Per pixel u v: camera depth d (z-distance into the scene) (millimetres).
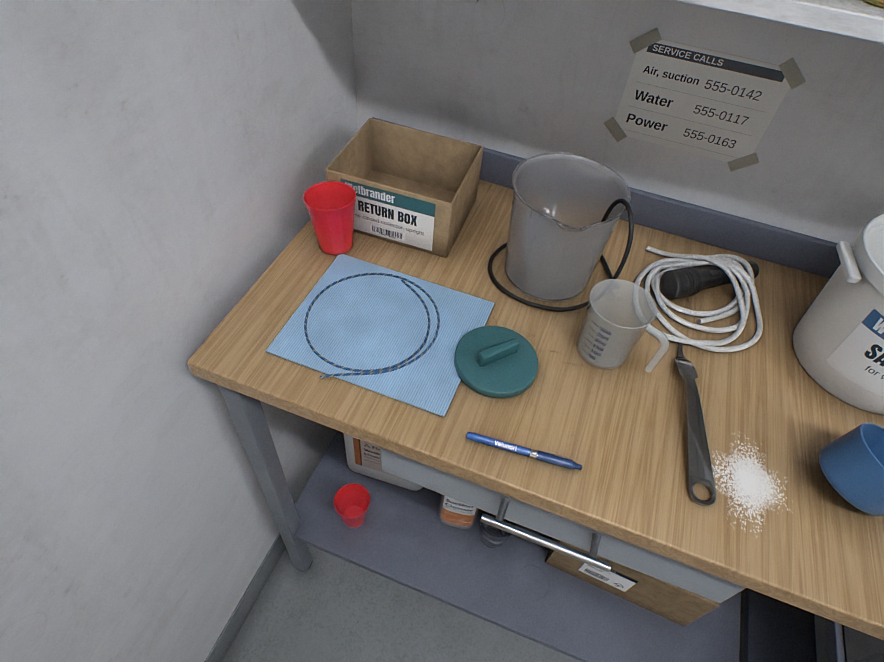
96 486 692
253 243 851
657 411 719
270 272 828
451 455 658
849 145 785
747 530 625
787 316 847
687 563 620
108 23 508
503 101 921
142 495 789
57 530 652
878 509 611
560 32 815
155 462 793
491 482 650
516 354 744
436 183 976
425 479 761
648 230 956
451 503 1147
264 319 770
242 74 704
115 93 538
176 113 620
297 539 1213
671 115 840
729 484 659
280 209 894
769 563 603
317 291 806
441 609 1380
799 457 690
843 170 811
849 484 611
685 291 825
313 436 1387
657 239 942
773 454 690
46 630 690
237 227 799
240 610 1284
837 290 715
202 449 903
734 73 771
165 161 627
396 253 874
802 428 718
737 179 875
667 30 765
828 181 829
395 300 806
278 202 882
